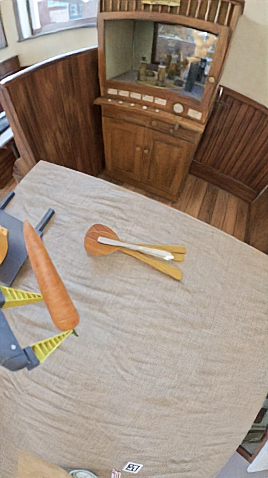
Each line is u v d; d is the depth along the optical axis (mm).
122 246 541
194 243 589
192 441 328
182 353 454
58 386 400
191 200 1756
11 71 1206
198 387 410
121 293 519
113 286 526
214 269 555
